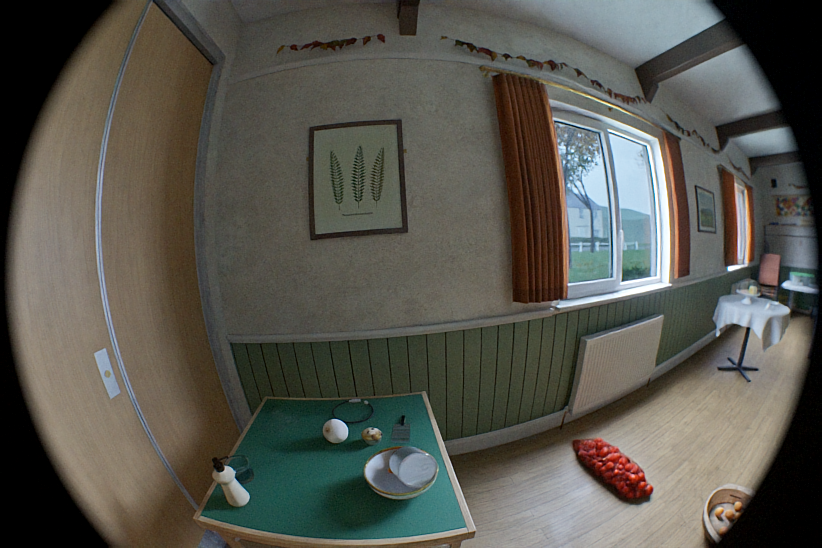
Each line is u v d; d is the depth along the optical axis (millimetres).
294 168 1210
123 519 242
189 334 951
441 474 652
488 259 1387
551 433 1538
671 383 1575
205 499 422
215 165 1135
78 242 350
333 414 979
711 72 869
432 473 560
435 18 1164
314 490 571
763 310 924
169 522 404
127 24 274
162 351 734
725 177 1609
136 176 588
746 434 609
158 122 642
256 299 1264
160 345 729
